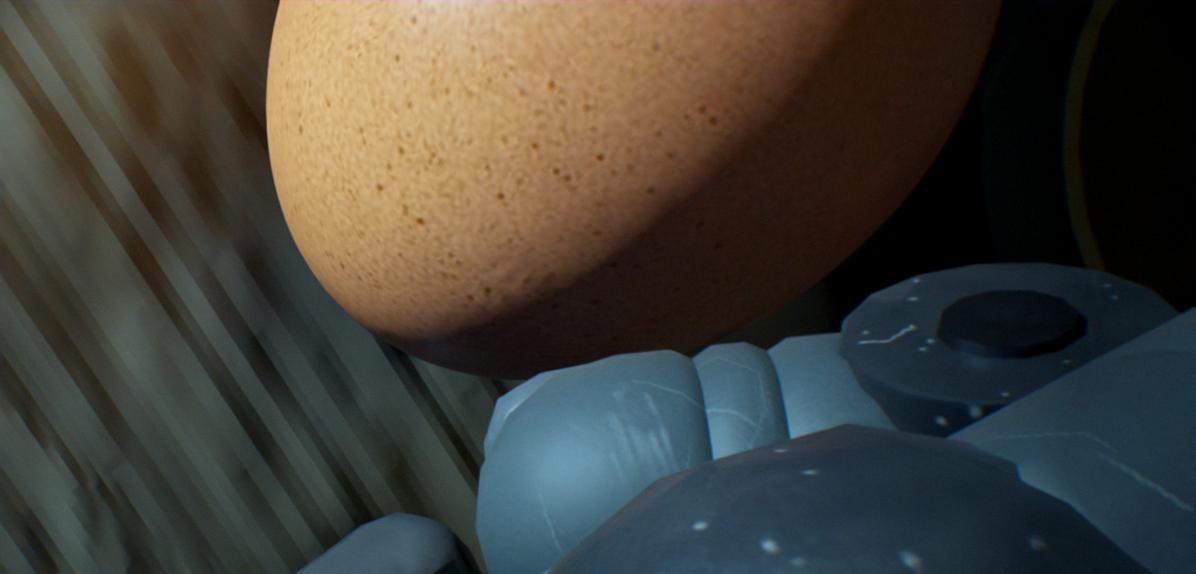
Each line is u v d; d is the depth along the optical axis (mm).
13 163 213
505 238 193
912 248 237
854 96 193
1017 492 80
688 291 197
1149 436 81
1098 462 80
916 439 83
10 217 213
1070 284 135
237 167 221
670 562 79
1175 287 265
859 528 78
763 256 197
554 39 189
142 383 218
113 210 216
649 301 197
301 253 209
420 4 192
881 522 78
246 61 221
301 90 200
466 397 231
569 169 191
